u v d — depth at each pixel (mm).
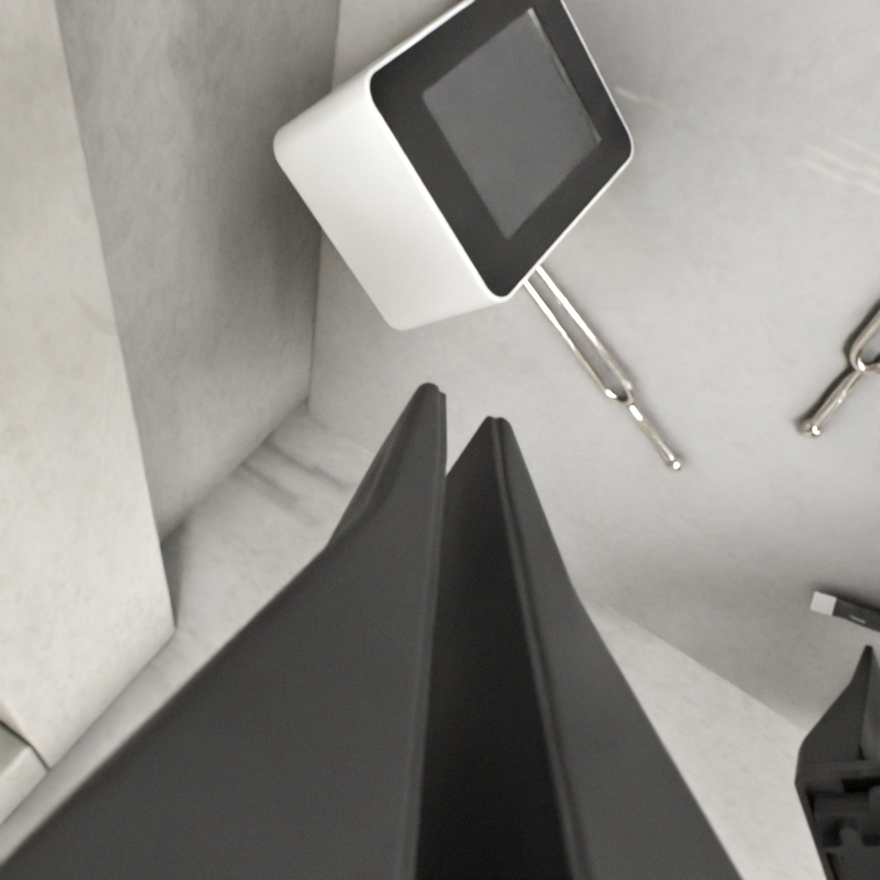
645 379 362
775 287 302
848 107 252
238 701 53
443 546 98
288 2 385
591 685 71
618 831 60
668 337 341
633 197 309
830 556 369
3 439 293
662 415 370
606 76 286
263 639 57
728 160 281
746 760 552
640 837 61
